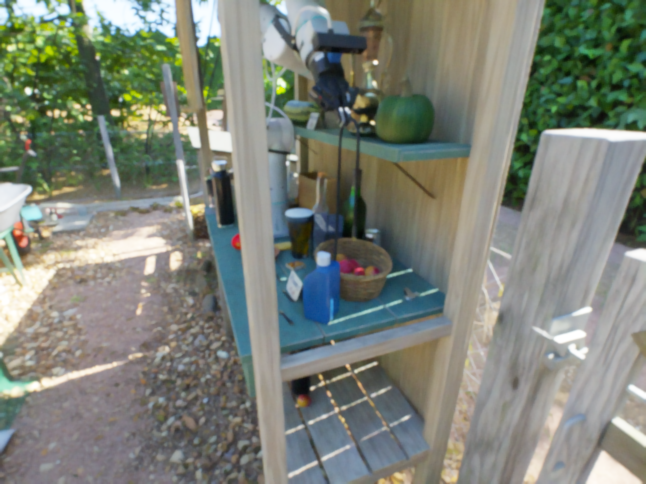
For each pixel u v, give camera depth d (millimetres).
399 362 1242
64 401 1654
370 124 968
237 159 516
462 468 1012
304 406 1148
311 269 1085
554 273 659
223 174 1348
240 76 475
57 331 2165
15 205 2699
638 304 556
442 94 848
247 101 490
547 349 711
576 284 669
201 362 1905
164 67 3479
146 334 2132
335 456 1014
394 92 1033
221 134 2879
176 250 3362
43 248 3424
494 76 646
